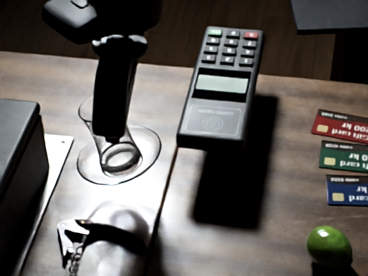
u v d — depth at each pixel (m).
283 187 1.112
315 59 2.851
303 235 1.049
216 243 1.043
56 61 1.327
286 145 1.172
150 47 2.921
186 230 1.060
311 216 1.073
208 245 1.041
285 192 1.105
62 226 1.053
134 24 0.903
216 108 1.101
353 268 1.009
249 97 1.118
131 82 0.956
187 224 1.067
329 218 1.069
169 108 1.236
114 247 1.042
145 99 1.252
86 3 0.886
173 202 1.096
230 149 1.063
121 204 1.096
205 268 1.014
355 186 1.108
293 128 1.198
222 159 1.154
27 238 1.048
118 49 0.901
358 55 1.651
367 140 1.173
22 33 3.002
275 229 1.058
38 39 2.972
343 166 1.136
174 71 1.301
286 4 3.102
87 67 1.313
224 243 1.043
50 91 1.272
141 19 0.903
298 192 1.104
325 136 1.184
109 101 0.889
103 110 0.900
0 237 0.974
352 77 1.687
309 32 1.466
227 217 1.075
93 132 0.918
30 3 3.145
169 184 1.121
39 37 2.981
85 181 1.128
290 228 1.059
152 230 1.061
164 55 2.885
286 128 1.198
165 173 1.136
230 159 1.153
